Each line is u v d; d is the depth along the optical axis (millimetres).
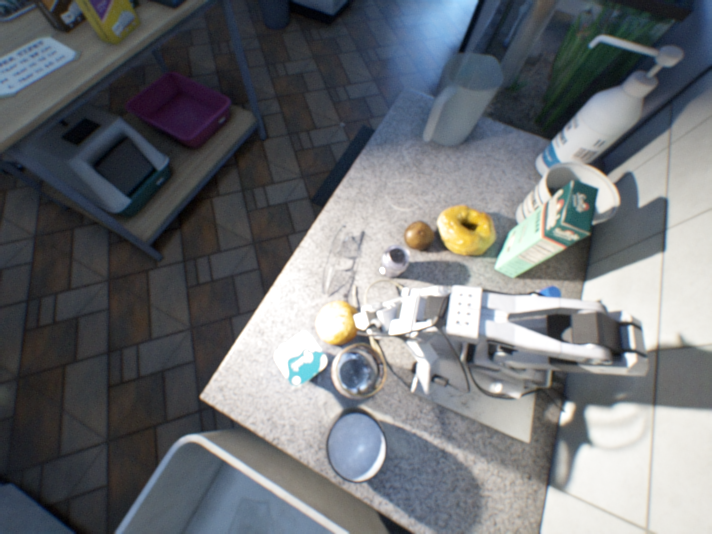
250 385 456
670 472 293
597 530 331
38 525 920
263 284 1420
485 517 400
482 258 562
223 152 1530
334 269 514
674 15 504
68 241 1475
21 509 940
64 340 1282
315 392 455
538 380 397
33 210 1540
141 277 1412
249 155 1746
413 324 326
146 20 965
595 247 570
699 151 442
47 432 1141
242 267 1452
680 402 313
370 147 667
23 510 940
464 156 666
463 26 2380
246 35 2225
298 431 433
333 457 398
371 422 422
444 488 411
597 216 524
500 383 449
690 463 281
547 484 419
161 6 1001
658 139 543
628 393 372
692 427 293
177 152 1519
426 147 673
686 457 286
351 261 549
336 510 448
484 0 1493
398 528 814
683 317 351
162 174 1380
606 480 347
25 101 795
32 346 1267
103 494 1070
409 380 467
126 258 1449
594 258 558
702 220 386
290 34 2251
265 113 1894
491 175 646
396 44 2248
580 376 457
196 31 2223
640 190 525
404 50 2221
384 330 360
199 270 1438
